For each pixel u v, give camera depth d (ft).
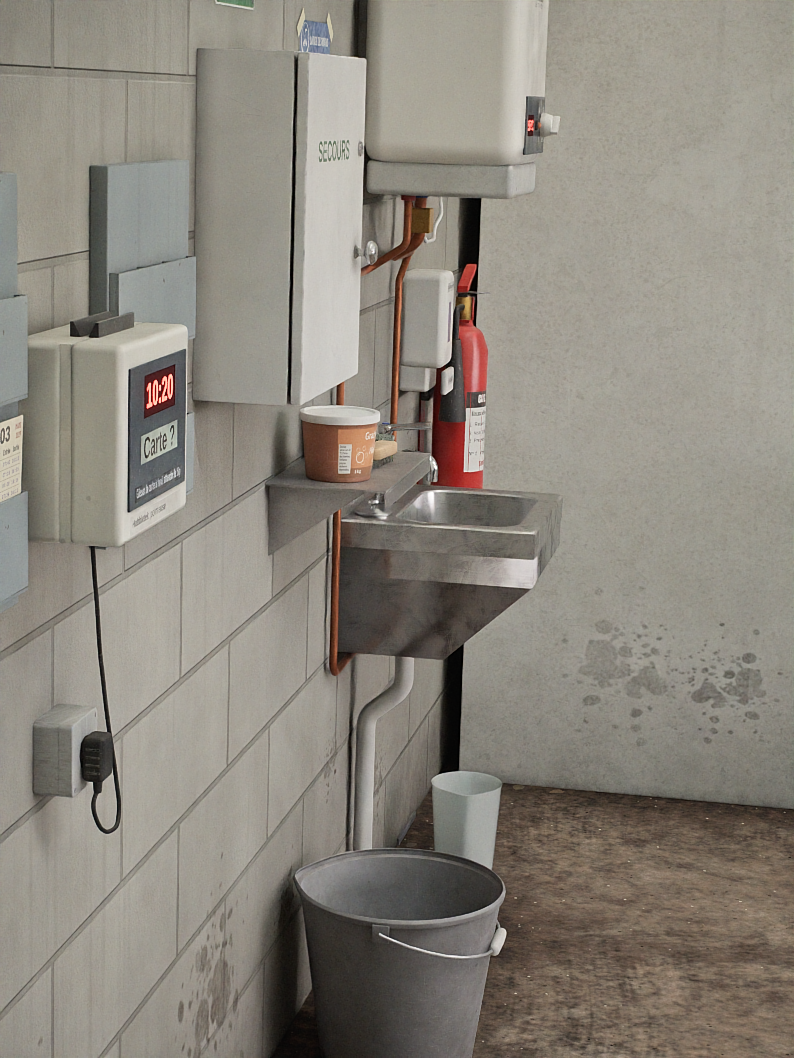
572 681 16.568
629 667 16.459
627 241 15.852
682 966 13.360
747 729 16.372
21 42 7.211
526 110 12.120
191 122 9.195
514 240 16.012
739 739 16.399
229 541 10.283
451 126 12.070
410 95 12.081
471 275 14.992
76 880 8.386
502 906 14.260
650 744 16.542
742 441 15.966
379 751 14.457
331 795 13.018
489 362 16.223
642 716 16.512
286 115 9.174
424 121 12.094
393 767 15.017
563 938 13.747
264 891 11.483
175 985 9.889
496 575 12.399
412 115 12.101
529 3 11.984
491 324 16.165
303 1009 12.555
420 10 11.981
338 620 12.735
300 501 10.961
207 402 9.740
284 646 11.545
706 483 16.077
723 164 15.613
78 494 7.304
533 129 12.426
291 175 9.221
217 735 10.313
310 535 11.973
